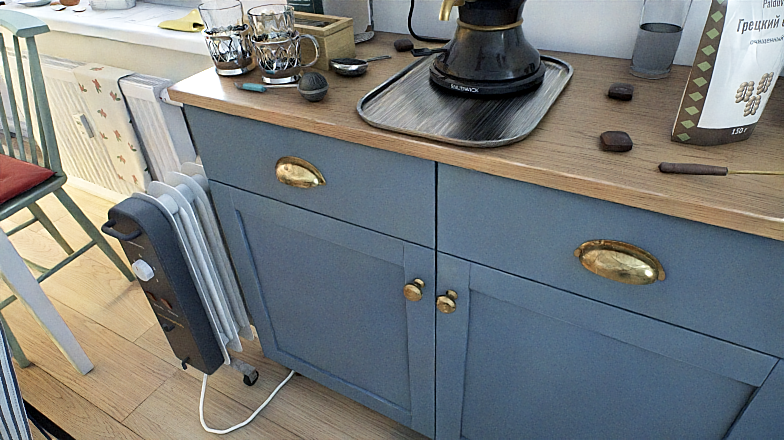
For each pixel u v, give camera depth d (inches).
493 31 27.81
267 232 37.67
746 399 24.40
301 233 35.52
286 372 54.40
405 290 30.65
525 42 29.19
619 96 27.34
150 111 57.53
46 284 68.13
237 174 34.92
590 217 22.83
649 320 24.33
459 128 25.41
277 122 29.04
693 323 23.18
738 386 24.22
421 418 40.88
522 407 33.77
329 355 43.53
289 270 39.09
